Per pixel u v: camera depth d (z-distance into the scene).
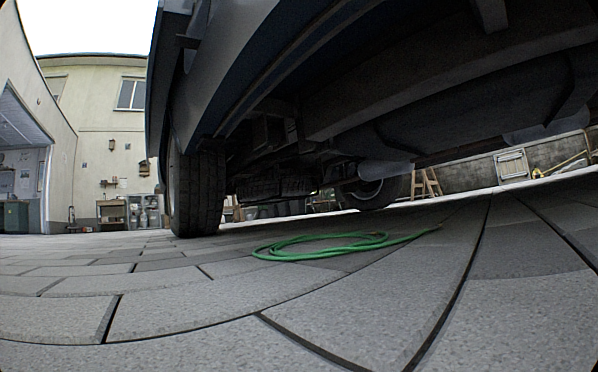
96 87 4.379
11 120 1.247
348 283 0.153
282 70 0.313
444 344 0.055
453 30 0.293
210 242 0.600
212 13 0.489
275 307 0.125
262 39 0.237
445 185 3.139
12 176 2.336
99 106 4.478
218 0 0.508
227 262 0.286
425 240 0.248
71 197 3.739
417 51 0.373
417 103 0.477
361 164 1.292
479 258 0.130
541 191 0.396
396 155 0.833
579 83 0.141
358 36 0.469
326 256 0.255
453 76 0.339
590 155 0.939
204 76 0.352
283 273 0.207
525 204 0.302
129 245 0.594
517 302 0.055
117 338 0.071
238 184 1.605
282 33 0.230
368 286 0.139
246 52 0.258
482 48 0.255
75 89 3.875
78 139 4.021
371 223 0.628
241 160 0.823
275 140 0.698
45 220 2.337
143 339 0.080
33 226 2.785
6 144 1.580
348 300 0.122
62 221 3.072
